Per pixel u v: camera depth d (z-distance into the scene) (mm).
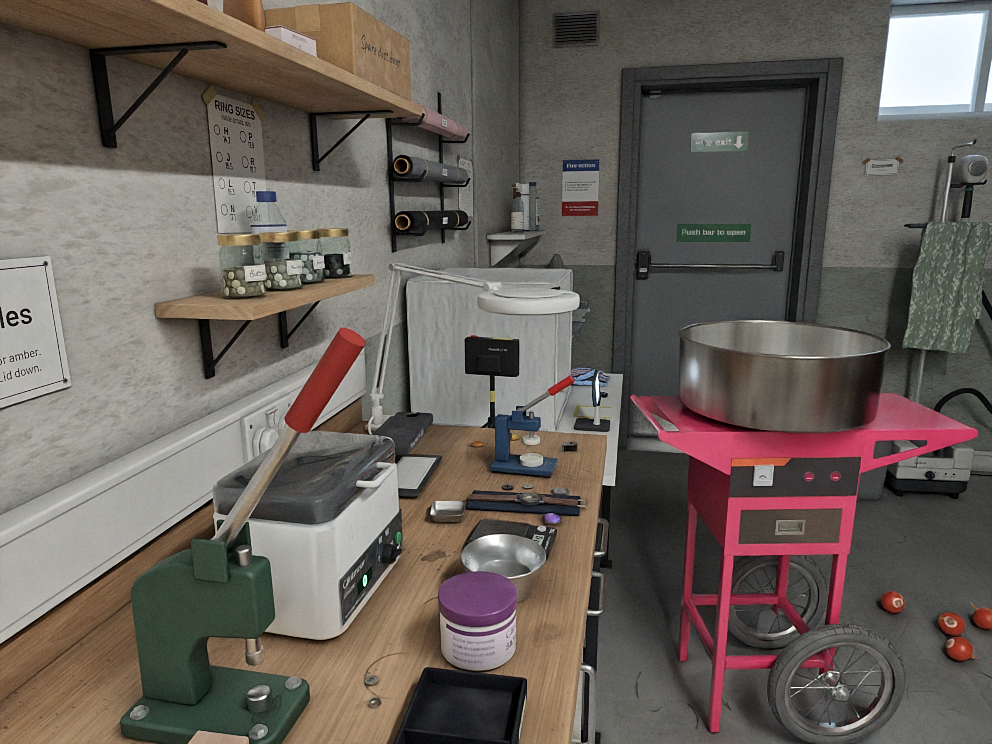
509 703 666
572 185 3631
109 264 824
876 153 3303
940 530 2894
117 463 826
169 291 932
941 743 1749
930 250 3031
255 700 632
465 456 1345
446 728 634
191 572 605
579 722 1611
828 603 1721
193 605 614
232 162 1062
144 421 894
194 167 974
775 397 1500
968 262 3033
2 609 652
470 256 2644
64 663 738
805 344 1888
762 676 2004
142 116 869
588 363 3845
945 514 3043
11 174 690
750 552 1661
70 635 762
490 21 2830
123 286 848
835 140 3326
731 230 3712
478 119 2687
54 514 707
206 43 748
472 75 2547
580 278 3741
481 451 1372
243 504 586
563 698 679
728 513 1635
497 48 2988
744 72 3322
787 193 3612
